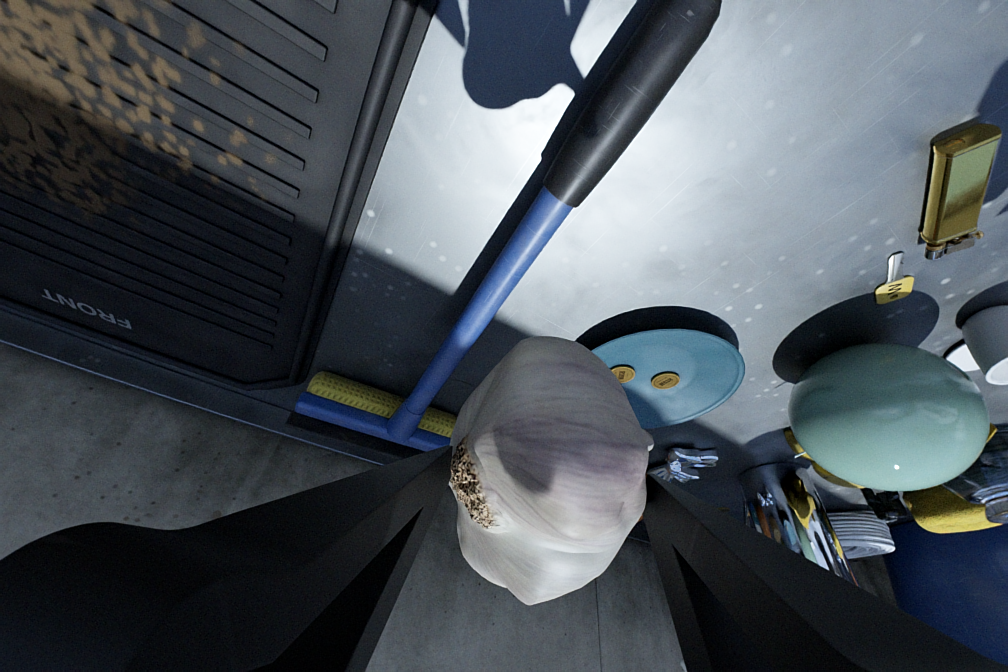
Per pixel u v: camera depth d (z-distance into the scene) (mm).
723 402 351
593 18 161
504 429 68
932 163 191
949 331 282
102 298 334
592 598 610
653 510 85
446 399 429
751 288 269
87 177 233
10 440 337
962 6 142
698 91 179
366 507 59
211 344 377
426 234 258
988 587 515
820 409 271
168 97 193
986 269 236
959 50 153
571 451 61
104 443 377
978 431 221
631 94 158
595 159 179
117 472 371
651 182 216
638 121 168
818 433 273
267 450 462
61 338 388
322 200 239
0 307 368
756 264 253
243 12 165
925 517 483
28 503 323
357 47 173
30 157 228
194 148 217
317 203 241
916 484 241
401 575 74
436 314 320
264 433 470
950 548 570
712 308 287
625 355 336
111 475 367
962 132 176
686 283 271
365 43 171
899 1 144
